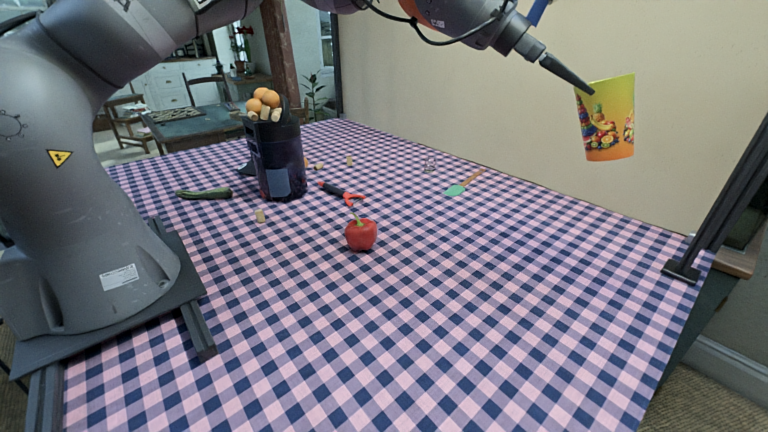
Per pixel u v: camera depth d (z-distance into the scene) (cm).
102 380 52.2
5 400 133.1
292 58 327.2
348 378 52.0
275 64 340.2
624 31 80.8
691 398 130.4
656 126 81.5
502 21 50.6
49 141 44.0
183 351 56.6
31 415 44.8
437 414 47.1
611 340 57.5
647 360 54.0
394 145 147.6
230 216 95.6
